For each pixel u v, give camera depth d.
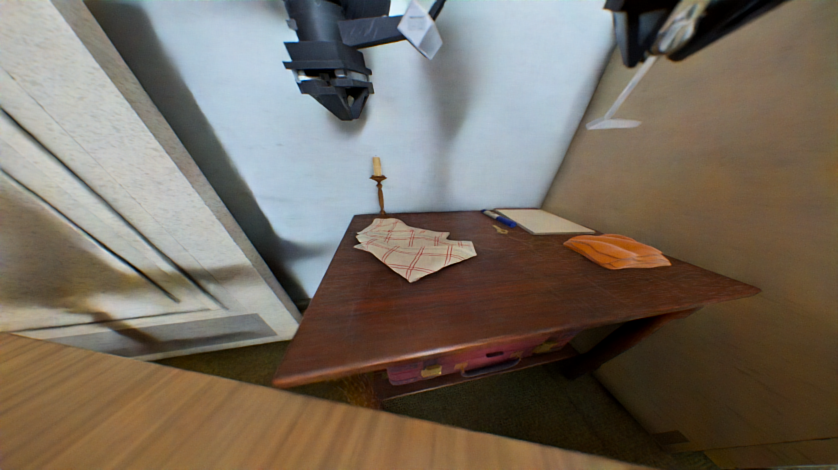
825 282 0.227
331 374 0.141
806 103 0.227
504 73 0.394
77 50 0.196
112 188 0.272
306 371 0.139
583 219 0.503
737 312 0.288
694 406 0.341
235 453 0.128
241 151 0.387
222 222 0.336
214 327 0.489
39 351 0.188
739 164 0.274
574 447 0.387
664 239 0.357
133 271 0.348
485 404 0.451
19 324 0.375
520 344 0.399
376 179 0.392
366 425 0.142
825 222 0.224
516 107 0.438
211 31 0.289
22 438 0.132
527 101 0.434
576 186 0.513
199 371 0.503
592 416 0.435
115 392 0.158
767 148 0.253
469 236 0.382
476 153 0.485
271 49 0.312
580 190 0.503
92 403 0.151
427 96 0.392
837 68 0.211
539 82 0.416
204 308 0.443
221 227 0.336
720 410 0.313
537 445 0.135
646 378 0.405
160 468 0.121
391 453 0.129
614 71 0.407
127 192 0.278
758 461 0.283
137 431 0.136
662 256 0.294
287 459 0.126
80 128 0.230
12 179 0.243
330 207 0.497
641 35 0.134
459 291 0.225
